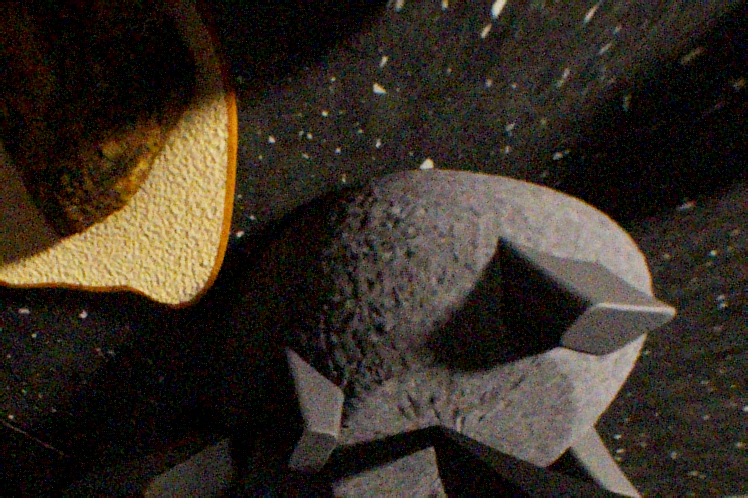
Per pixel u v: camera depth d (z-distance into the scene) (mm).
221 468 142
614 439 250
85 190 122
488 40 136
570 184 160
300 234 154
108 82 105
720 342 208
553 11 136
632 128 154
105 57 104
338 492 172
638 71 147
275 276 155
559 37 139
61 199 123
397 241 131
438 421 148
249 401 171
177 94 115
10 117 110
